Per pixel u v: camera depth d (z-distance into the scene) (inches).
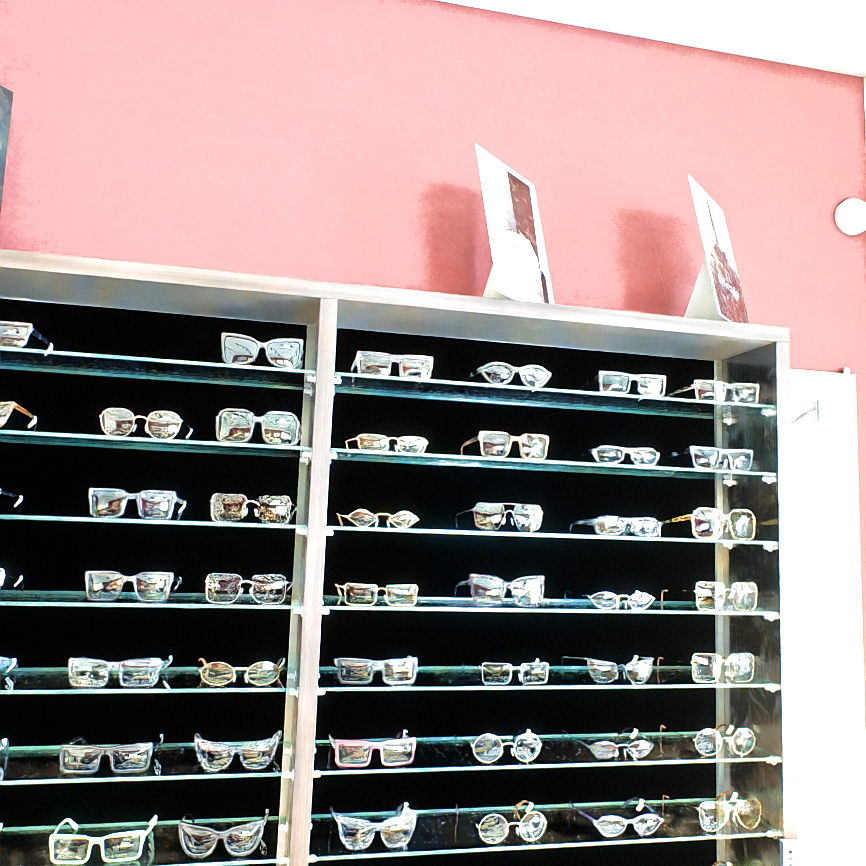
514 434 61.89
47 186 57.68
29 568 53.34
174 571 55.32
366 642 57.67
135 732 53.66
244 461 57.18
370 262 62.37
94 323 55.97
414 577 58.95
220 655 55.38
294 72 62.71
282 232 61.10
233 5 62.22
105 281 50.04
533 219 60.40
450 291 63.56
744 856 59.11
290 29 63.03
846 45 70.12
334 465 58.56
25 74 58.20
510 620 60.19
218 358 57.58
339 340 59.67
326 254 61.67
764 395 60.11
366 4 64.68
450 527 59.96
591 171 67.51
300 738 48.60
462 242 64.24
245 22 62.29
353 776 56.44
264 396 58.00
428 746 57.82
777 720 56.29
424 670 58.36
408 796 57.12
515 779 58.95
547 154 66.78
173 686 54.49
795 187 71.86
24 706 52.37
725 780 62.08
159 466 55.87
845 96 74.20
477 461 54.89
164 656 54.58
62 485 54.35
